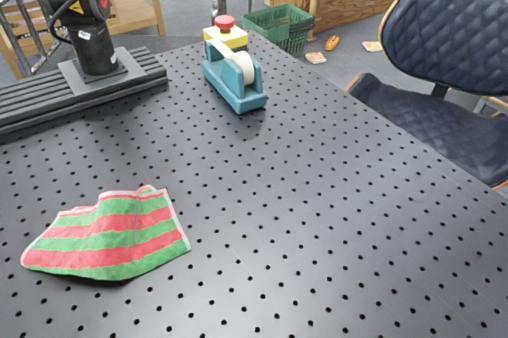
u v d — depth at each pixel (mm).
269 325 359
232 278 395
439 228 445
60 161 523
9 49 2246
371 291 386
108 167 515
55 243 398
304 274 399
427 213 462
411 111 1176
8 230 436
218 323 360
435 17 1152
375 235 437
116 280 392
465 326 361
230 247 423
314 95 652
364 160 531
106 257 370
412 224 449
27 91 597
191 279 393
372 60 2602
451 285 392
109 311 367
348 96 650
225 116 604
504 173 935
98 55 592
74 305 372
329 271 402
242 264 407
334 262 410
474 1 1097
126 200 398
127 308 370
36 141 553
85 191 482
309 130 580
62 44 2103
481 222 453
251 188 489
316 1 2604
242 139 562
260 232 438
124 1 2827
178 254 412
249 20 2500
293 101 637
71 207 463
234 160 528
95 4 528
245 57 570
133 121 591
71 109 600
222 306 372
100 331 353
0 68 2465
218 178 504
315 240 431
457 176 510
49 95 589
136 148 545
